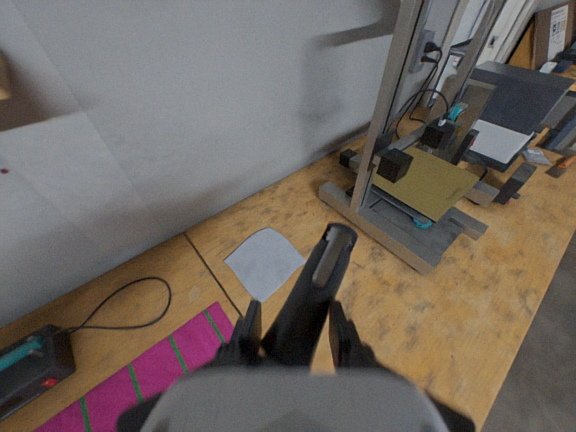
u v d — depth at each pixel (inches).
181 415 3.01
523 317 18.73
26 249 16.45
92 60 13.37
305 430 2.80
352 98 30.56
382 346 17.34
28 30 11.39
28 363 14.90
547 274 21.24
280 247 23.12
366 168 19.71
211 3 15.44
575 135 93.27
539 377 45.78
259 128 23.61
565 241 23.68
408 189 22.87
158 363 16.58
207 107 19.07
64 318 18.66
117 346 17.33
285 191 28.64
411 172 24.65
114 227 19.63
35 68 12.18
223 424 2.88
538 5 56.94
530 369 46.66
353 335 5.51
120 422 3.72
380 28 26.74
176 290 20.22
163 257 22.41
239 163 24.46
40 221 16.06
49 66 12.45
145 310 19.08
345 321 5.52
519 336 17.80
